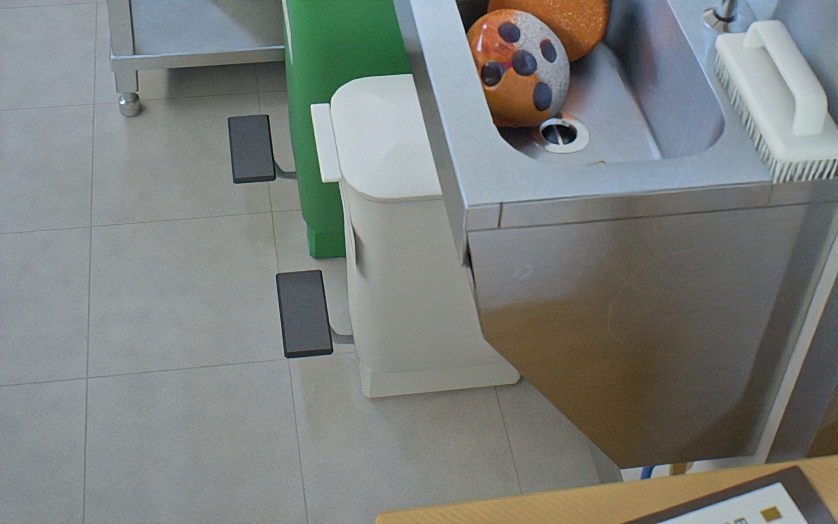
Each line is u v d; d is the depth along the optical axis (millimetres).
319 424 1932
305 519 1814
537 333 1170
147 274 2139
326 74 1885
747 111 1127
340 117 1735
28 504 1820
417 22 1236
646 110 1321
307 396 1968
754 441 1327
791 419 1248
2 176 2298
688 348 1214
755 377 1258
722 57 1162
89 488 1841
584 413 1256
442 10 1249
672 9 1263
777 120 1087
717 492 968
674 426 1291
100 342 2033
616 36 1394
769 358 1242
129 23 2286
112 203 2257
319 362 2016
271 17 2422
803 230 1131
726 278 1157
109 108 2440
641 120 1321
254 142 2182
